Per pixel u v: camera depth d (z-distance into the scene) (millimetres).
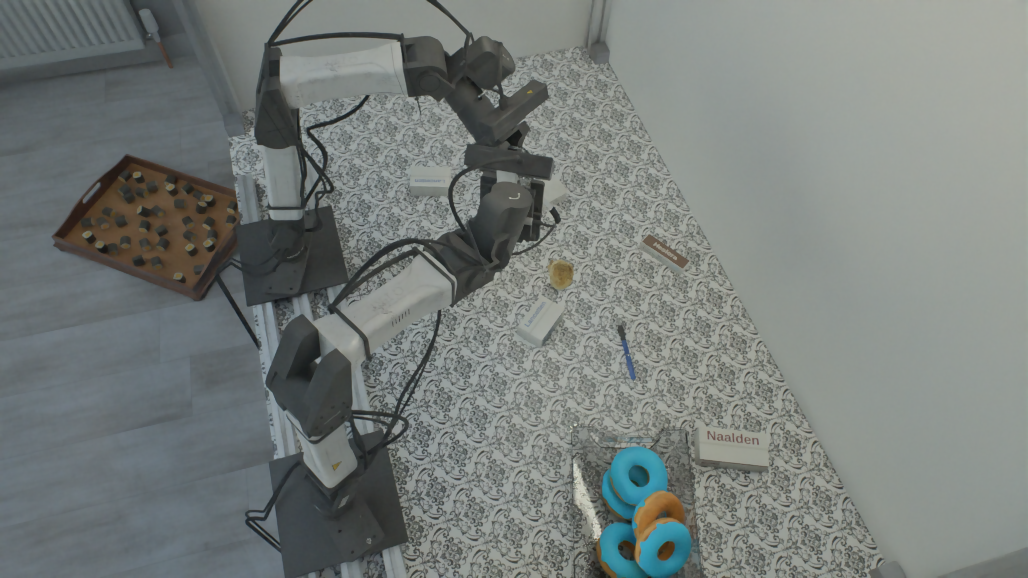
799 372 1303
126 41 2597
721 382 1351
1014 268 813
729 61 1275
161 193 2420
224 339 2168
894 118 932
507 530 1195
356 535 1138
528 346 1378
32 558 1823
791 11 1079
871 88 959
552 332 1396
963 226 868
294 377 851
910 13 867
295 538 1142
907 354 1017
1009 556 872
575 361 1364
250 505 1911
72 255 2309
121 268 2254
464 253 887
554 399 1322
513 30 1733
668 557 1114
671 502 1135
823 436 1278
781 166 1201
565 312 1421
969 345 904
